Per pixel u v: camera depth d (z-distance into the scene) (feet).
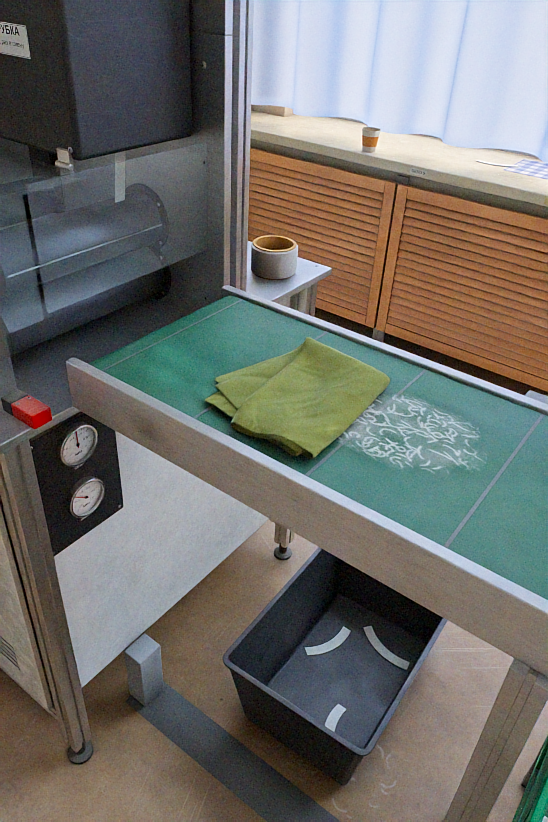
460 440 2.563
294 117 9.888
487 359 8.475
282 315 3.371
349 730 4.722
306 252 9.510
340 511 2.215
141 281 3.699
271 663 4.952
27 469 3.027
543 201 7.213
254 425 2.505
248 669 4.662
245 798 4.313
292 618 5.062
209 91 3.088
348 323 9.999
